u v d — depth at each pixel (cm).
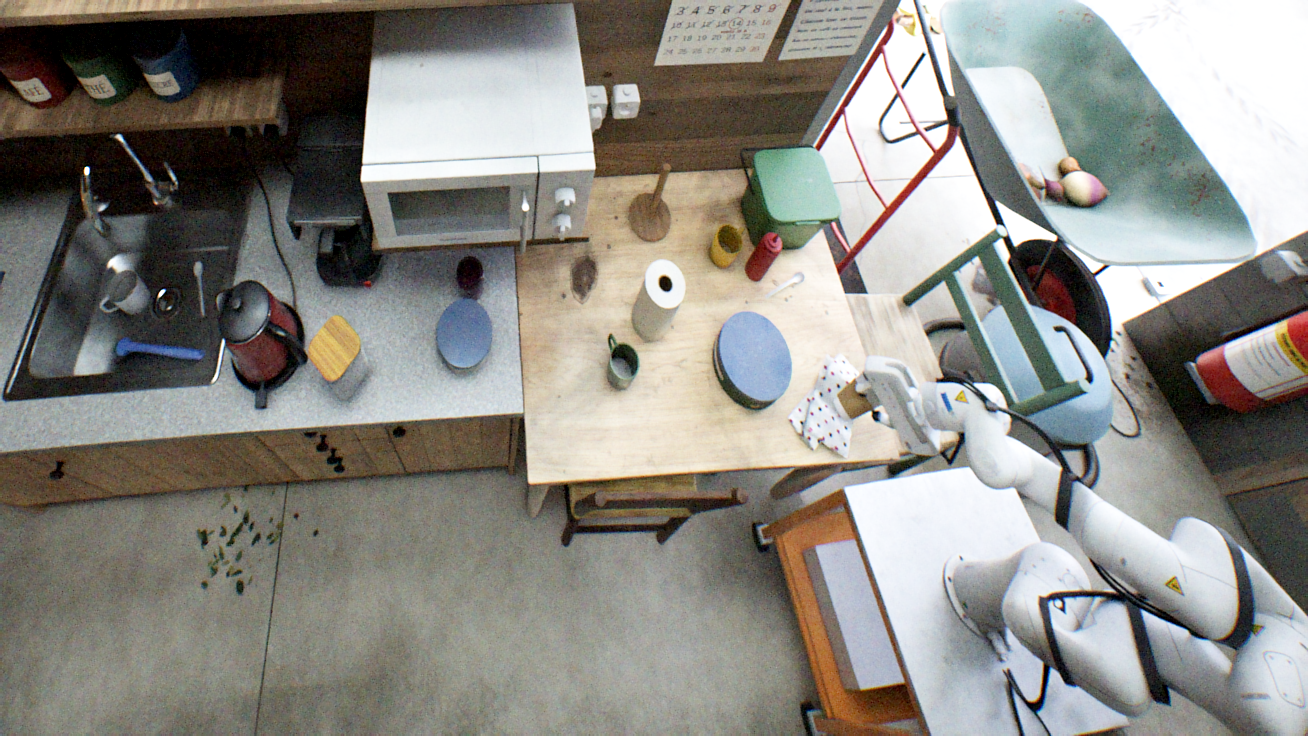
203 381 155.6
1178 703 194.8
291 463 192.8
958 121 166.5
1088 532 111.6
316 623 202.3
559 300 181.8
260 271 170.9
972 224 274.9
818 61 169.9
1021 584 125.5
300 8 116.1
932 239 271.2
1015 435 212.7
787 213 174.4
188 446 172.3
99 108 139.0
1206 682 105.0
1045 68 260.5
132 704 193.0
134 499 220.4
